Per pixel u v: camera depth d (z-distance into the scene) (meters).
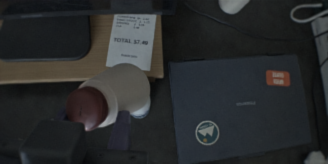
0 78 0.465
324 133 0.579
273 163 0.556
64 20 0.486
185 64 0.570
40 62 0.478
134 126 0.555
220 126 0.545
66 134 0.149
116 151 0.174
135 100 0.290
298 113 0.563
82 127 0.160
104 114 0.236
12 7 0.394
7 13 0.411
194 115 0.547
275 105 0.564
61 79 0.475
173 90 0.556
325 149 0.570
